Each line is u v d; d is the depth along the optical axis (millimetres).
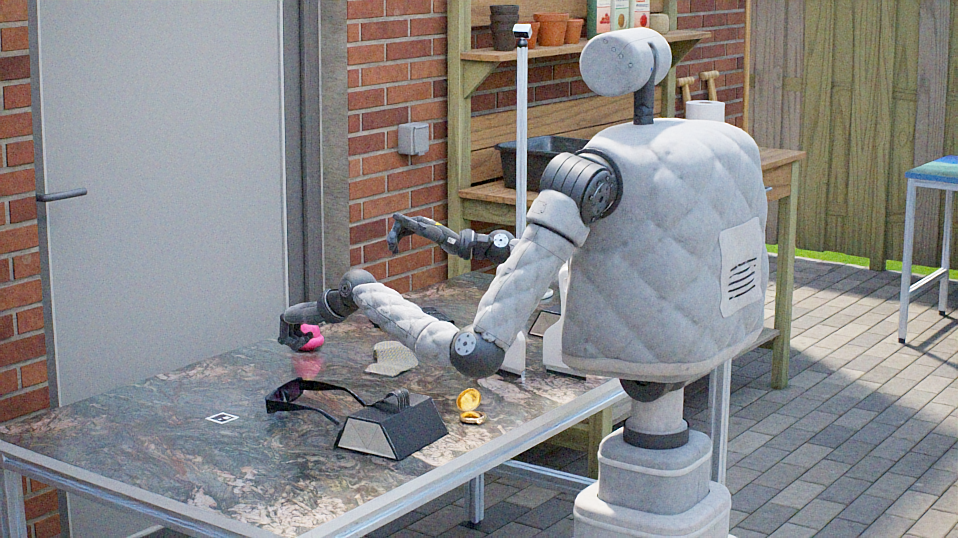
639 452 2698
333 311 2652
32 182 3130
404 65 4156
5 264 3097
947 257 6261
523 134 3723
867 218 7168
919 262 7044
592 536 2736
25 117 3089
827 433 4824
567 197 2424
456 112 4301
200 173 3752
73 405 2822
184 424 2721
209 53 3718
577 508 2759
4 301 3108
